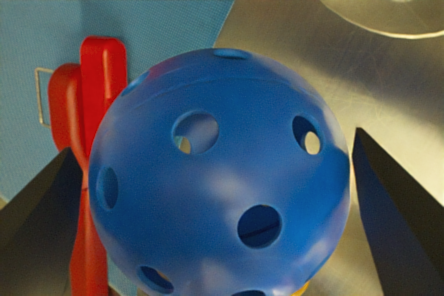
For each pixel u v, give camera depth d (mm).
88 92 261
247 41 239
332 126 107
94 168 107
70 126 268
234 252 93
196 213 91
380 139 219
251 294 127
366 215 102
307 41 224
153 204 93
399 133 214
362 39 212
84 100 264
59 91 262
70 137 270
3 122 352
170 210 92
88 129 270
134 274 105
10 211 94
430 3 192
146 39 268
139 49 273
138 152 96
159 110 97
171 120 95
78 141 273
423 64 202
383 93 213
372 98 216
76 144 273
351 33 213
